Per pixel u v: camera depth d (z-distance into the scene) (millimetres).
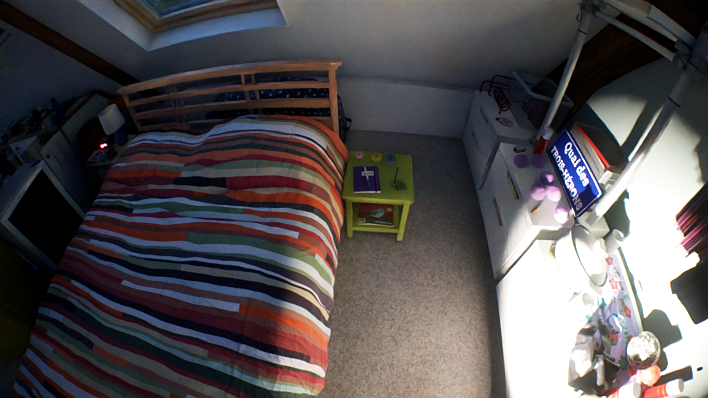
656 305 666
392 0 1122
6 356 693
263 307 841
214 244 985
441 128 2244
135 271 874
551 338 767
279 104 1356
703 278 289
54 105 1285
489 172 1523
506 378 1006
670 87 584
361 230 1596
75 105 1566
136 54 1379
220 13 1330
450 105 2061
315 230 1079
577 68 1185
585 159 1019
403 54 1640
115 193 1146
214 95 2082
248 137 1192
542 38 1168
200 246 982
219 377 682
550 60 1352
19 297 834
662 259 677
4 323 640
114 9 940
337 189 1326
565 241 815
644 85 735
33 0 468
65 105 1551
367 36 1466
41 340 585
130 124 2328
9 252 850
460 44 1431
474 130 1793
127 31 1125
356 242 1630
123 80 1591
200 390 643
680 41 334
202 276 891
